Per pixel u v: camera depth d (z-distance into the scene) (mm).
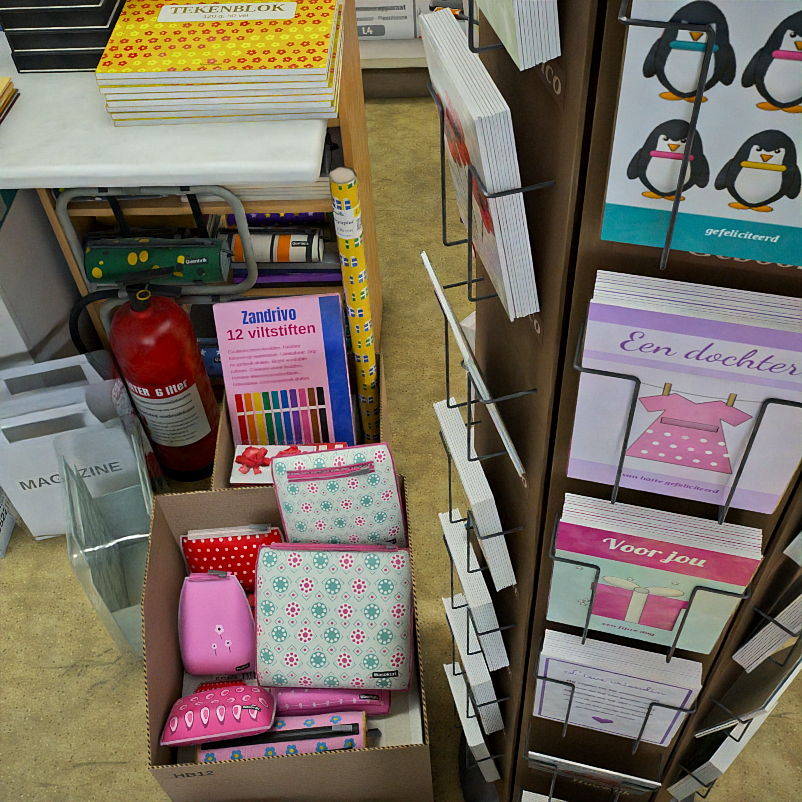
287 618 1453
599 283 578
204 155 1229
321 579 1454
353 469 1433
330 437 1827
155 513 1503
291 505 1465
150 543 1460
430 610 1939
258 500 1545
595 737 1187
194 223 2133
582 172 914
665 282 574
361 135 1984
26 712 1841
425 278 2561
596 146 546
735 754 1196
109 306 2088
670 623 863
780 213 511
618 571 802
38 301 1977
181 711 1419
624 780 1144
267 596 1460
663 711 987
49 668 1897
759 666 1177
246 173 1220
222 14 1305
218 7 1318
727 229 530
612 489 790
